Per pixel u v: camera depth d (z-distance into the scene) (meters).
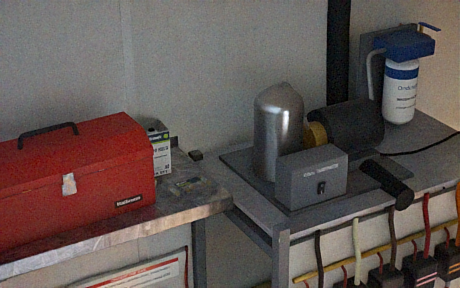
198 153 2.147
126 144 1.799
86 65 1.918
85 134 1.808
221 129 2.197
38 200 1.712
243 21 2.091
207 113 2.152
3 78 1.827
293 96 1.954
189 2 1.989
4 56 1.808
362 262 2.020
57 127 1.771
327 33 2.226
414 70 2.206
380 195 1.985
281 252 1.842
